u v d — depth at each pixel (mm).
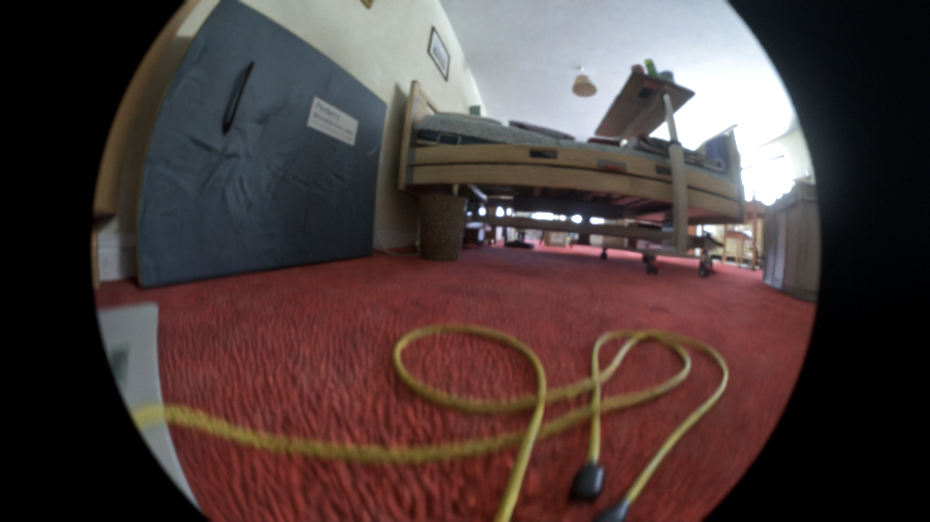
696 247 814
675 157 647
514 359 191
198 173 214
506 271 695
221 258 288
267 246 403
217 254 279
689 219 1158
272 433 69
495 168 1004
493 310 330
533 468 74
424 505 54
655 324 241
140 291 103
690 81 1268
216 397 68
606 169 855
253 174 343
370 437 91
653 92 679
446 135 1121
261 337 162
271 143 369
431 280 510
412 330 245
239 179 311
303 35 444
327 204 581
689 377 109
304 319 227
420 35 1193
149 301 103
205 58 128
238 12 127
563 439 91
